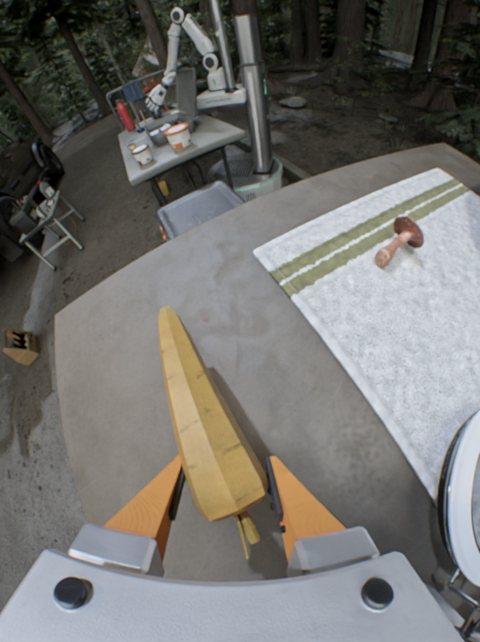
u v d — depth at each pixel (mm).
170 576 101
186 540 114
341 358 151
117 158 2907
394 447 123
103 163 2971
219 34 590
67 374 185
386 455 121
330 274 183
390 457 120
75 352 195
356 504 111
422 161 257
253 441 141
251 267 203
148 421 156
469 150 1098
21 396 1246
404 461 117
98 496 132
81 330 205
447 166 248
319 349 161
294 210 230
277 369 160
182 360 100
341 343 156
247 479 68
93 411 165
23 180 2128
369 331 156
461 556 54
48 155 2983
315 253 195
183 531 117
